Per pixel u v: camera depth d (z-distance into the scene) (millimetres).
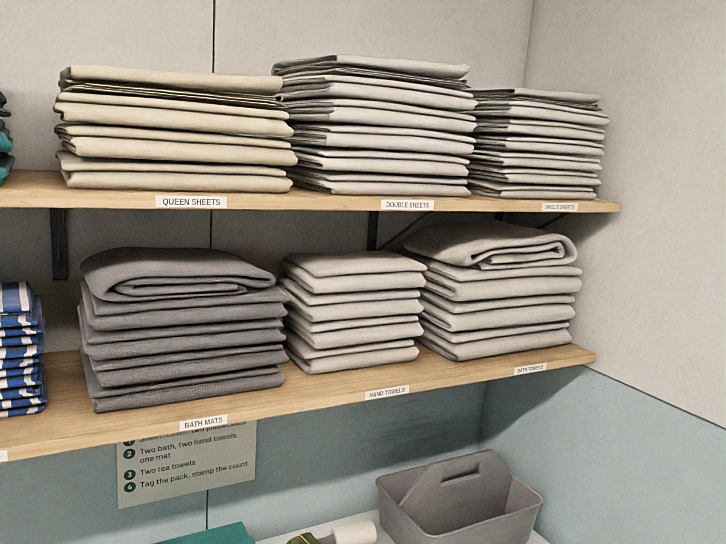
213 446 1313
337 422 1465
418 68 978
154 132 796
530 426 1544
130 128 785
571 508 1433
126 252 989
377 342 1147
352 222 1360
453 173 1048
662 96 1180
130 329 892
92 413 884
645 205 1223
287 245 1295
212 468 1323
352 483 1531
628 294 1268
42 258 1070
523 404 1563
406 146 988
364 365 1125
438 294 1243
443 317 1183
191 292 917
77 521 1207
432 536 1283
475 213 1528
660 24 1177
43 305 1088
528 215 1517
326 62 939
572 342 1408
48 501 1171
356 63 923
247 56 1165
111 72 756
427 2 1328
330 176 944
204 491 1331
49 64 1009
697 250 1130
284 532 1462
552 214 1446
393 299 1135
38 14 986
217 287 929
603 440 1341
